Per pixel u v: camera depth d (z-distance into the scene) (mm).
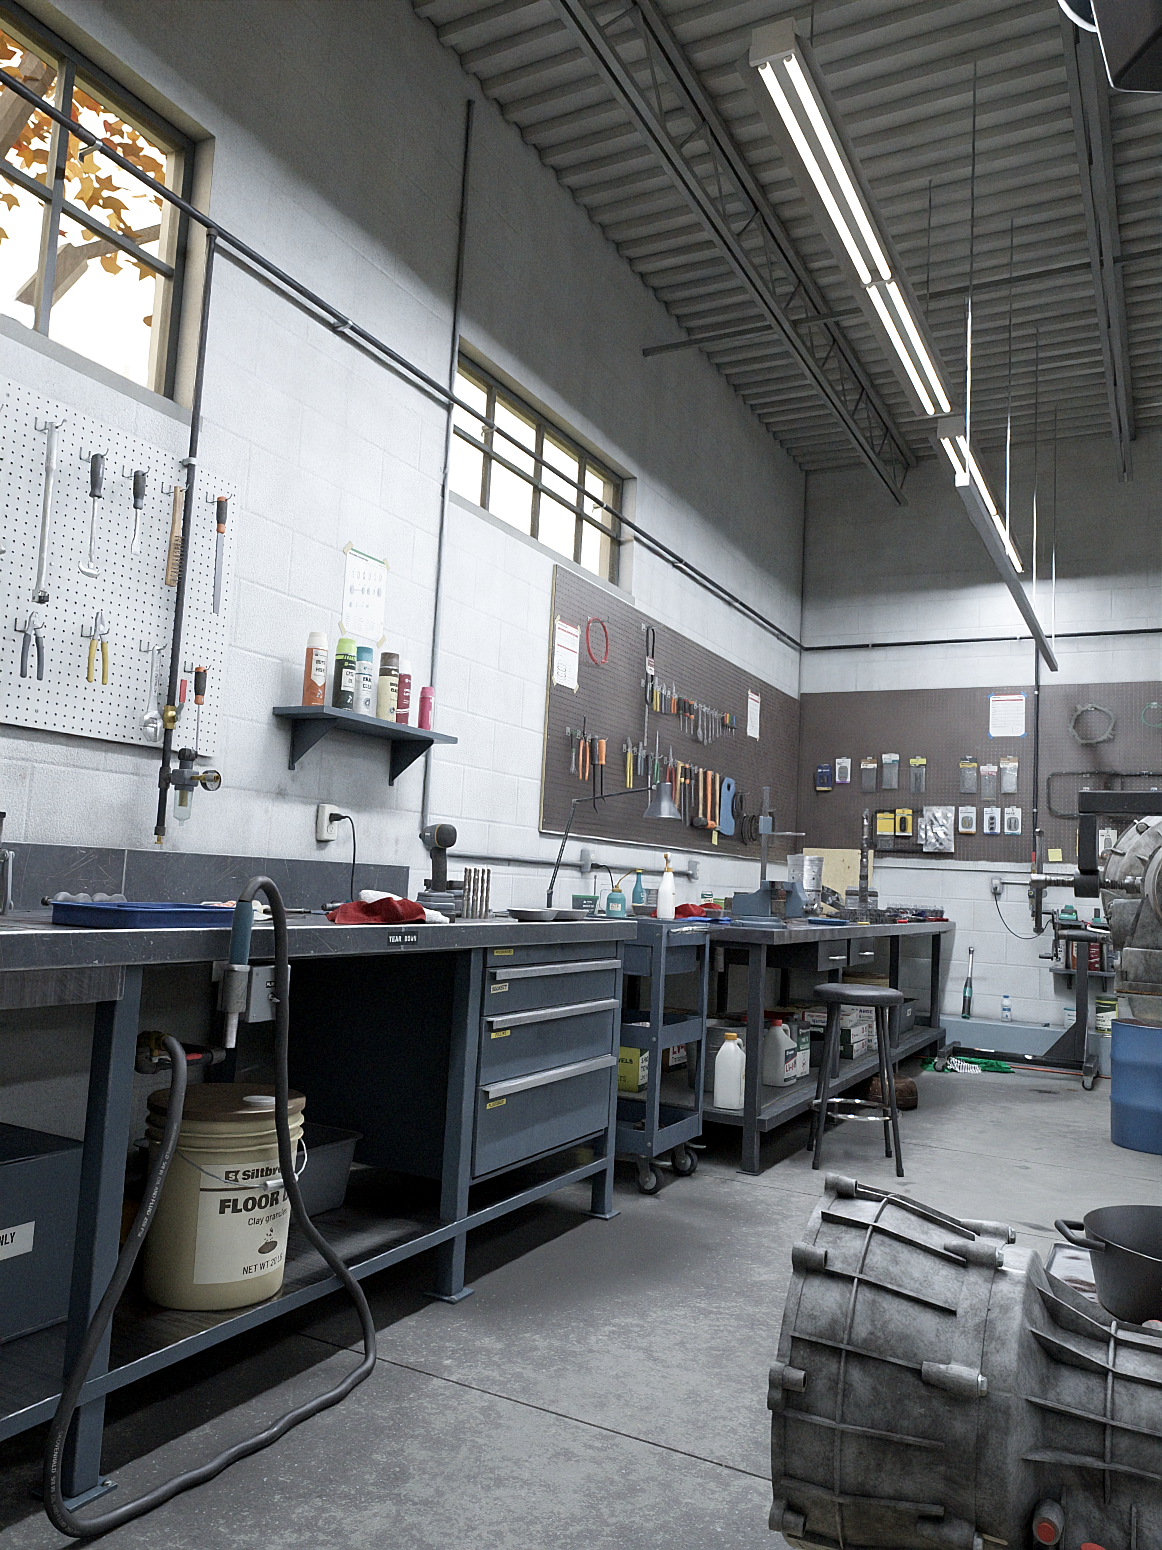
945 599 7688
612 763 5373
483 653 4406
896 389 6780
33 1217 1940
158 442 2995
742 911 4197
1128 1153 4660
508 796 4572
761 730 7315
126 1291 2149
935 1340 1147
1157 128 4456
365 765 3763
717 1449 2024
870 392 6749
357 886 3689
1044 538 7428
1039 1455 1095
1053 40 3981
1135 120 4391
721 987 6541
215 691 3142
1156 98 4239
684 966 3952
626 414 5555
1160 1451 1081
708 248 5399
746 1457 2001
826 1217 1276
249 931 1970
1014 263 5447
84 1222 1800
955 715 7553
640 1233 3253
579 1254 3042
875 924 5514
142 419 2949
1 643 2568
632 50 4134
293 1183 2125
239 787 3257
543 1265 2941
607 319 5368
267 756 3356
